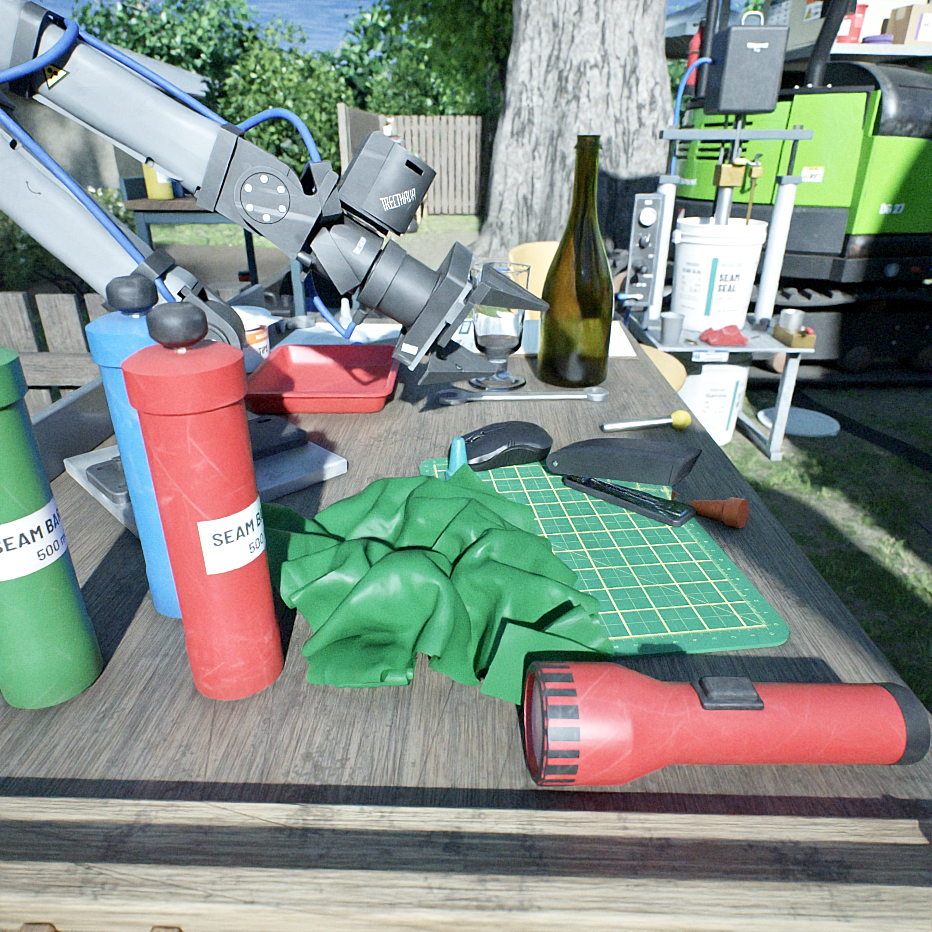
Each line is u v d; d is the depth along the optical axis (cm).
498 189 673.8
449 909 24.4
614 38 604.8
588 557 50.4
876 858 28.0
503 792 32.3
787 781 32.8
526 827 29.3
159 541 41.5
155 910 24.5
